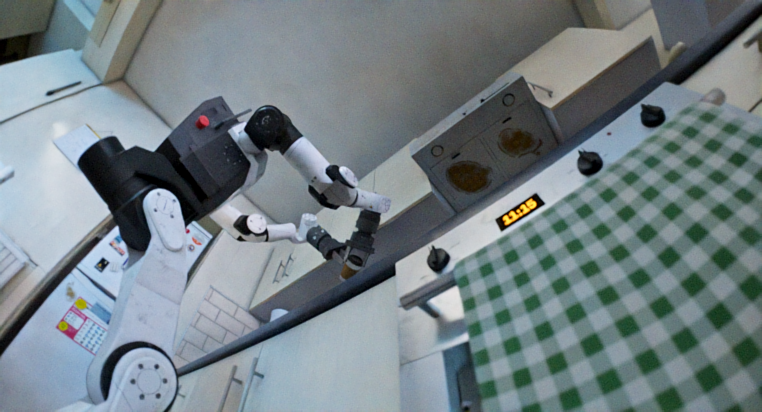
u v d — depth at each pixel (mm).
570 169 377
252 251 2048
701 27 741
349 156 2106
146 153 520
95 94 1434
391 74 1780
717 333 100
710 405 79
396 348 410
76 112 1260
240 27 1588
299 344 590
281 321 681
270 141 738
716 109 172
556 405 149
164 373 346
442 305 382
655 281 154
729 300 102
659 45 1113
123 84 1695
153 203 480
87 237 1097
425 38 1648
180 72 1724
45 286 831
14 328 655
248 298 1777
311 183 822
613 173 239
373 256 1399
